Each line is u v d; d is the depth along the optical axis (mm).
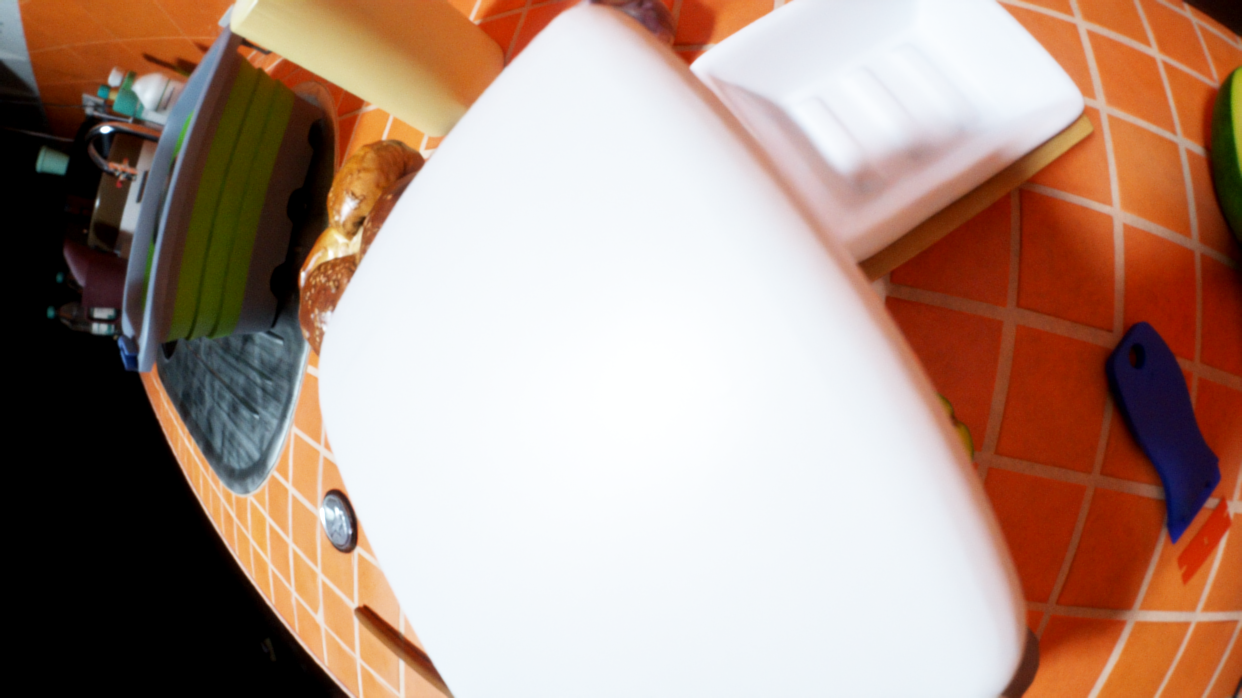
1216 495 69
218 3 374
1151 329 92
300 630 303
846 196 135
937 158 121
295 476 300
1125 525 95
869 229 109
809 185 125
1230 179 54
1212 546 65
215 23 422
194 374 470
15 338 2303
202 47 482
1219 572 60
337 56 158
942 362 137
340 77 174
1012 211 127
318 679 1881
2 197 1611
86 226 692
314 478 286
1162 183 90
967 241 135
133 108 427
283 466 311
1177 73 75
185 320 248
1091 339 111
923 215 101
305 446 293
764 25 122
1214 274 77
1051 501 113
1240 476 62
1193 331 84
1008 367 126
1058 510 111
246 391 362
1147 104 90
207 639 3143
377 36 161
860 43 128
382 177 191
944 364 137
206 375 437
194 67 545
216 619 2836
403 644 232
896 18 120
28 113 464
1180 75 74
